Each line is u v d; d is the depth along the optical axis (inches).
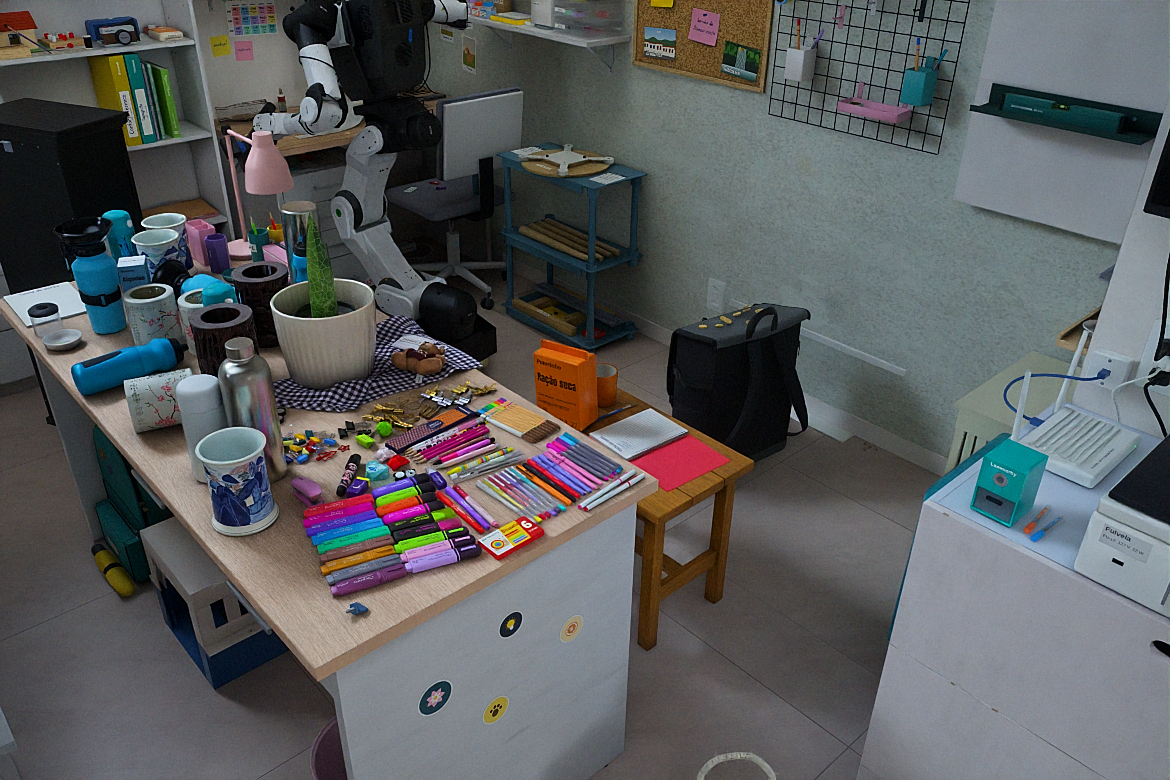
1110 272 70.37
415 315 134.01
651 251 144.99
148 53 141.51
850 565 103.88
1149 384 59.80
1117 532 48.18
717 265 135.75
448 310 130.85
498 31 154.65
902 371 117.78
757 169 124.74
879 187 112.21
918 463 120.89
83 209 106.47
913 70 100.50
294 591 56.03
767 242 127.56
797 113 117.27
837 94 112.26
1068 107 91.30
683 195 136.16
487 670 63.47
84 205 106.49
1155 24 83.80
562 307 157.17
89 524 103.66
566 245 145.56
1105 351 63.41
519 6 148.84
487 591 60.22
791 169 120.72
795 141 118.86
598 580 68.52
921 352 115.42
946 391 114.63
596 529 65.87
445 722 62.50
